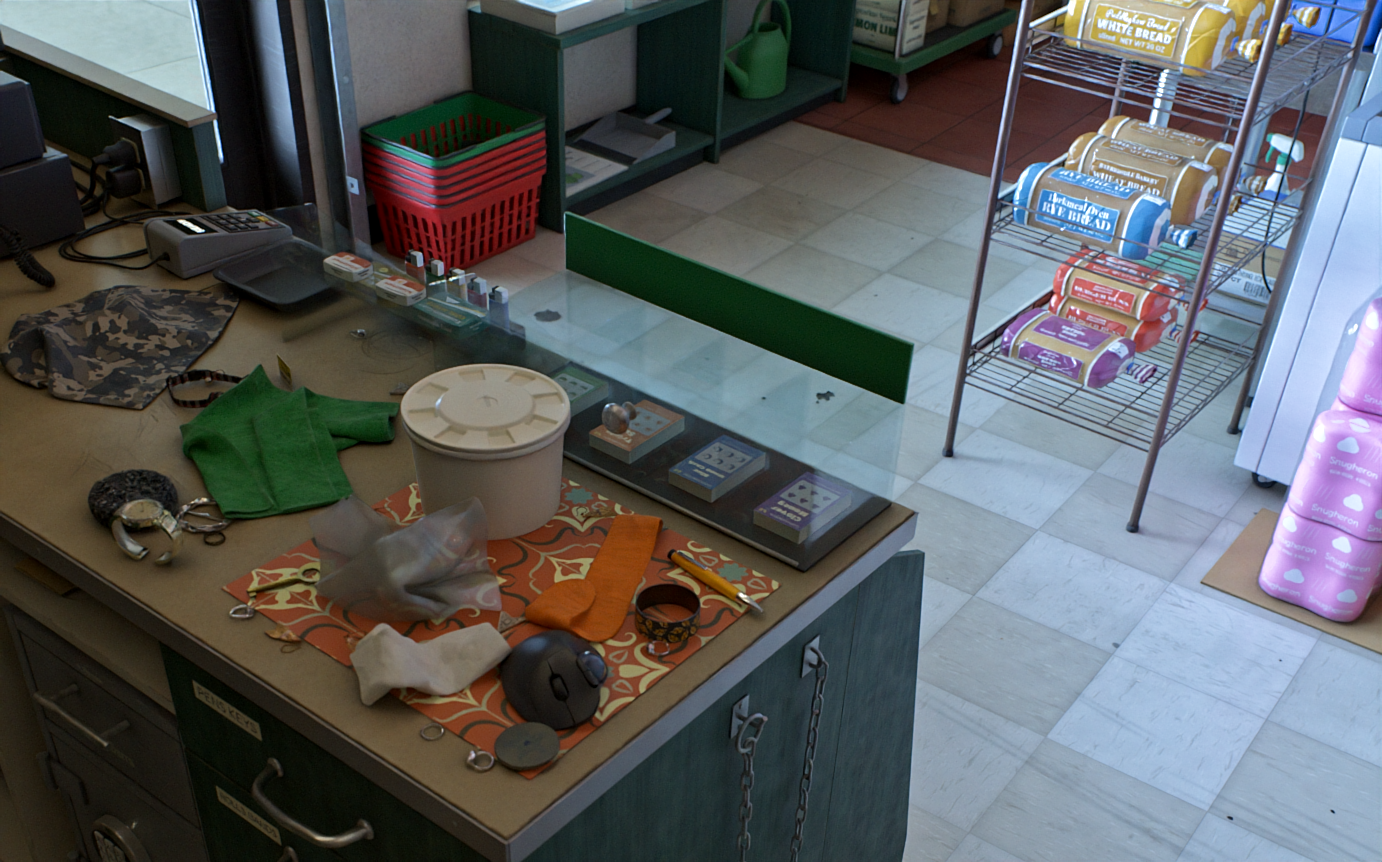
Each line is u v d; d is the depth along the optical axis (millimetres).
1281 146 3795
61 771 1974
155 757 1767
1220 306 3643
